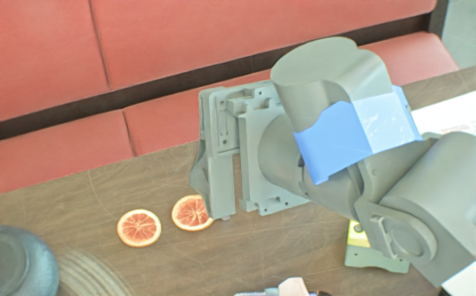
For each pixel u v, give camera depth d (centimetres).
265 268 100.7
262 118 55.6
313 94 44.8
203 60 150.3
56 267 96.5
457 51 228.0
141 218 106.2
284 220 105.3
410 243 43.7
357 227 95.8
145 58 144.5
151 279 100.4
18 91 140.5
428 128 114.0
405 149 46.9
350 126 43.8
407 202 42.5
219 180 57.7
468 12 239.1
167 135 152.4
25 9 126.7
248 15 144.2
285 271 100.2
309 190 51.5
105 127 154.7
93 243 104.3
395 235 44.4
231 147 57.1
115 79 146.8
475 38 231.4
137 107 158.2
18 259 93.0
